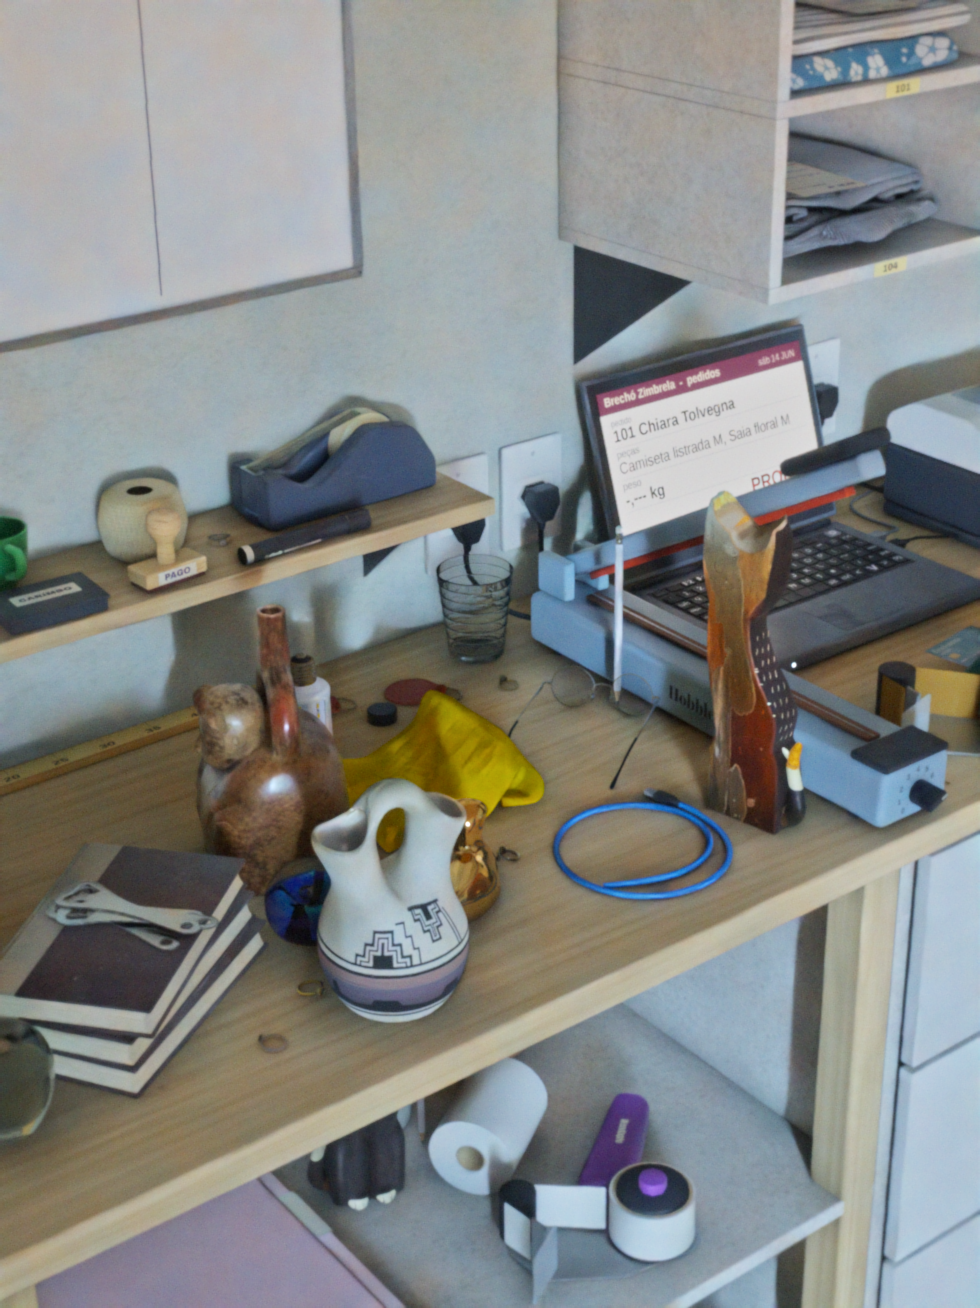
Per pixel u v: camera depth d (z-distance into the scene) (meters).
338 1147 1.958
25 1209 1.388
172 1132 1.457
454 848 1.713
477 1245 1.936
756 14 1.815
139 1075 1.501
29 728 1.949
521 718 2.012
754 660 1.754
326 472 1.947
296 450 2.026
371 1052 1.537
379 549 2.086
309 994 1.599
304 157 1.902
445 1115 1.999
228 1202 1.971
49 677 1.943
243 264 1.902
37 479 1.863
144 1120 1.470
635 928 1.679
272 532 1.929
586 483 2.280
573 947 1.656
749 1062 2.118
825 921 1.955
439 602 2.209
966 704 1.977
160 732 1.990
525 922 1.690
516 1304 1.866
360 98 1.931
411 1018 1.562
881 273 1.984
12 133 1.723
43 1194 1.401
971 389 2.406
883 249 2.018
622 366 2.252
